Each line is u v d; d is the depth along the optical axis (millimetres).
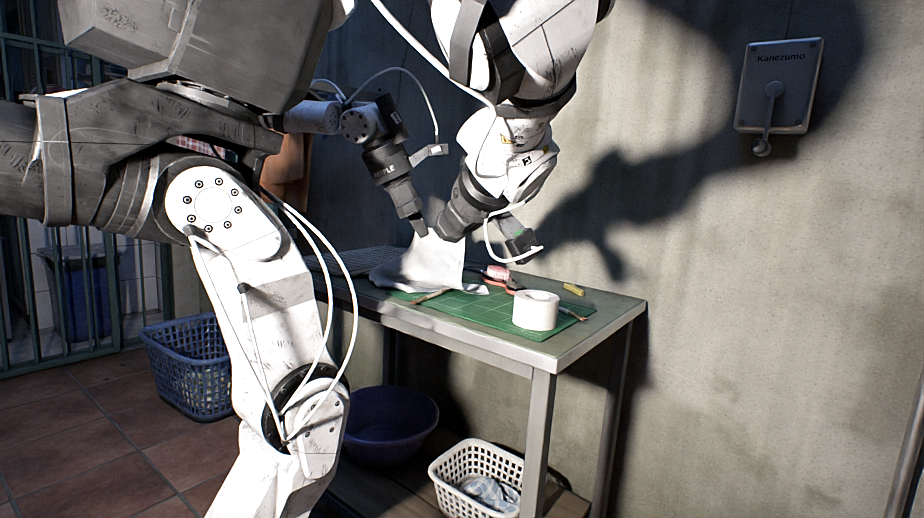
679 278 995
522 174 526
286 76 557
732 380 954
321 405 681
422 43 1354
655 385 1050
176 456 1485
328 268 1074
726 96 907
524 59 342
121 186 493
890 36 759
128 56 519
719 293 951
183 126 517
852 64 791
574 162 1111
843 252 824
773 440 921
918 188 758
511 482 1114
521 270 1232
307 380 637
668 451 1048
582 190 1106
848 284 825
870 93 781
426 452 1271
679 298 999
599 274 1102
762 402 925
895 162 771
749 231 908
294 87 569
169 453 1497
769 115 782
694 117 945
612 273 1083
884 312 799
